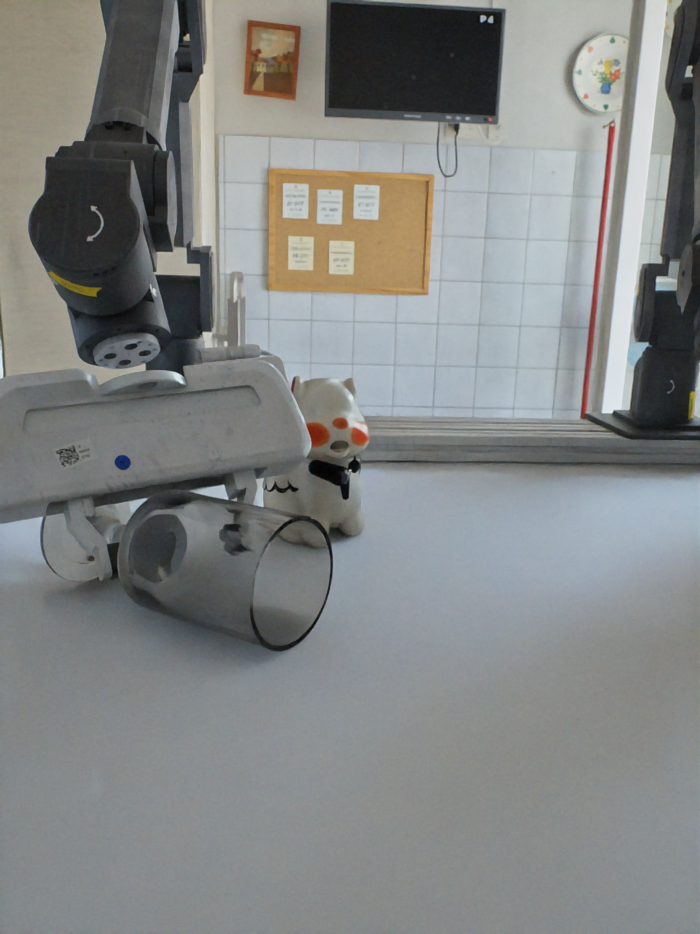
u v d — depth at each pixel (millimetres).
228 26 2519
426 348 2804
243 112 2583
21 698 358
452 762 321
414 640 428
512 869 264
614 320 2420
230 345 2377
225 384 499
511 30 2581
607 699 373
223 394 499
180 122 747
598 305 2812
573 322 2820
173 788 299
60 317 2283
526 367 2847
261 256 2688
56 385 444
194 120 2183
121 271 429
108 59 570
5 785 298
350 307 2751
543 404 2884
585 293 2798
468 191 2687
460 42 2395
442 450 848
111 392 462
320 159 2627
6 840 270
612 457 861
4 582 489
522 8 2568
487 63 2414
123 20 598
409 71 2404
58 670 384
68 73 2132
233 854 266
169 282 813
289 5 2517
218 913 242
